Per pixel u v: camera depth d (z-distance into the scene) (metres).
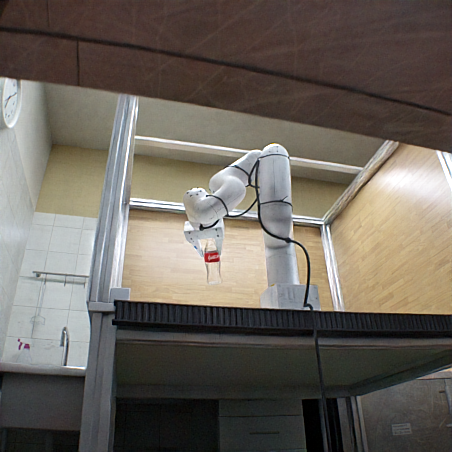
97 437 0.677
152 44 0.241
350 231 1.990
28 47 0.242
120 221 1.926
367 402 1.872
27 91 2.209
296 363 1.269
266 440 1.680
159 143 1.674
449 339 0.950
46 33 0.236
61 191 2.895
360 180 1.868
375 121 0.309
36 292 2.479
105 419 0.694
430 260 1.412
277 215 0.969
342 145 3.216
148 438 2.216
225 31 0.235
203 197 1.141
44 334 2.363
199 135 3.080
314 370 1.390
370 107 0.296
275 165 1.038
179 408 2.345
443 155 1.349
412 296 1.488
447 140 0.328
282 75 0.271
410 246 1.531
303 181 3.549
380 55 0.251
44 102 2.651
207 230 1.219
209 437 1.797
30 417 1.611
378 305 1.696
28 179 2.497
